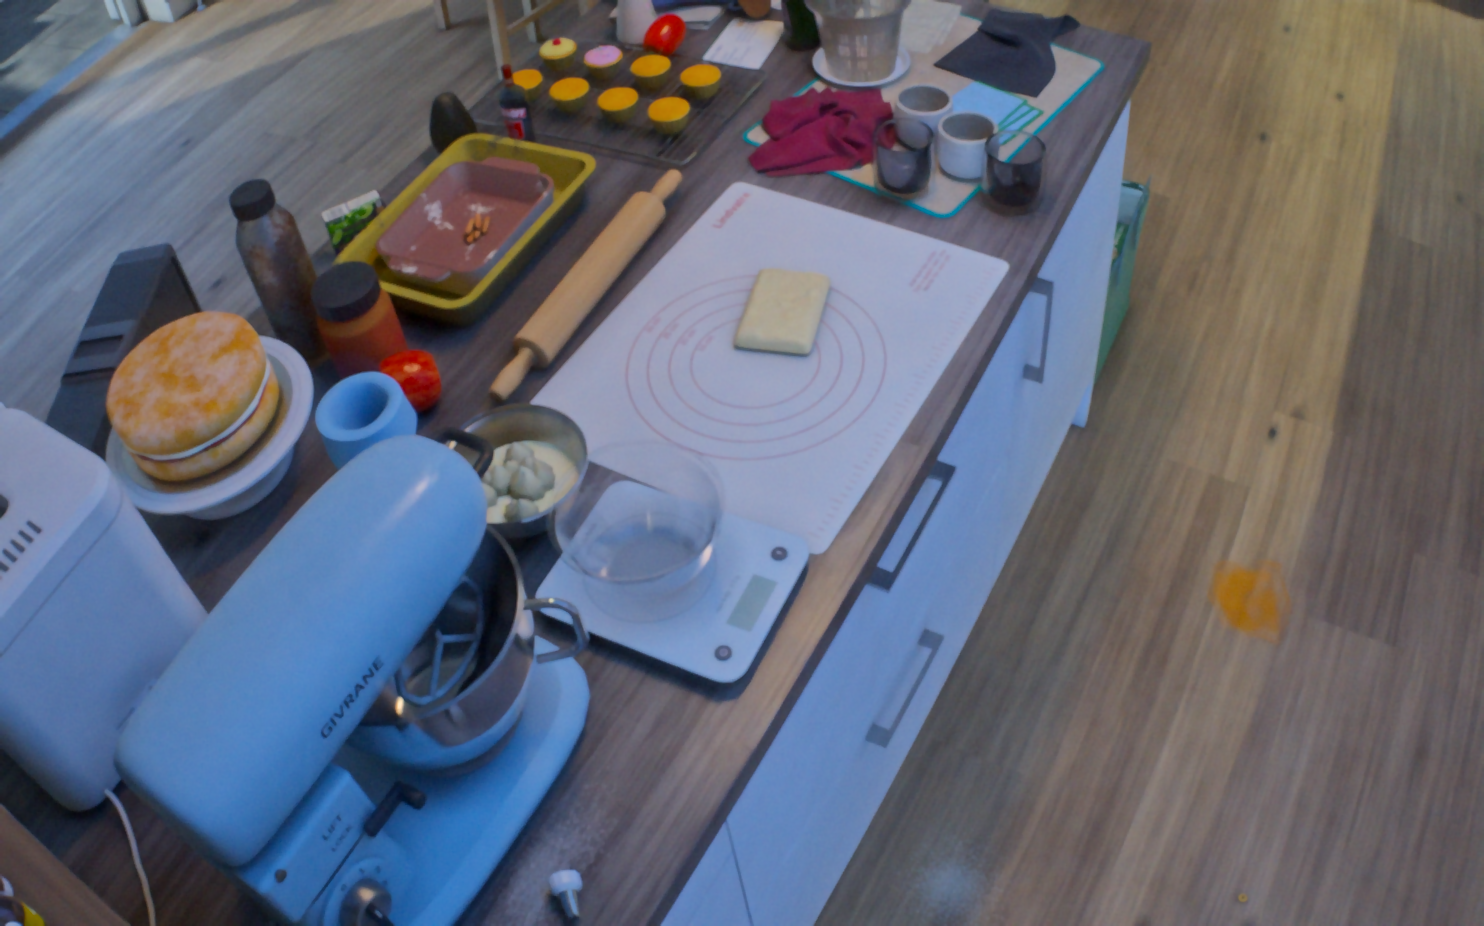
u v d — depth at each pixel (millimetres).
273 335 1553
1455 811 1839
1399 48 3459
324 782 883
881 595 1421
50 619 974
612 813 1074
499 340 1497
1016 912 1858
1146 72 3392
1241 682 2081
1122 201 2555
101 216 3463
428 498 917
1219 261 2819
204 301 3094
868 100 1757
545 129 1799
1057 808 1971
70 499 988
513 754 1082
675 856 1041
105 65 4215
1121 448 2468
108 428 2155
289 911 861
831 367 1410
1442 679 2017
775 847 1379
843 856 1746
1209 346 2635
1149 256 2848
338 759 1090
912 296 1477
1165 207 2967
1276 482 2367
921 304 1466
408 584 890
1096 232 1969
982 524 1831
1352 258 2794
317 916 900
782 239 1569
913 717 1848
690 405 1392
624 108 1736
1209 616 2182
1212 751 2000
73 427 2127
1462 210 2895
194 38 4219
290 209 3324
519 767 1072
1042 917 1846
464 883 1005
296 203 3340
